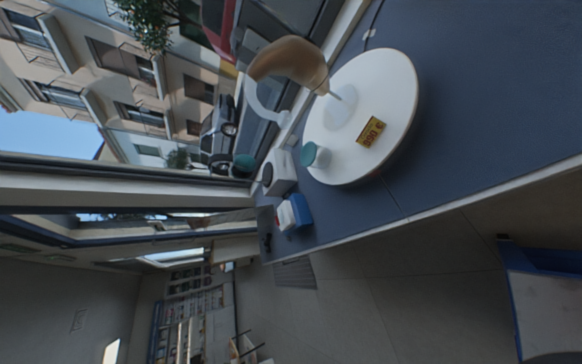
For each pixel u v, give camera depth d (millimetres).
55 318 1468
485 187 180
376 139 263
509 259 268
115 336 2616
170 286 4017
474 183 188
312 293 1305
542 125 143
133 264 2167
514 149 160
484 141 182
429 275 623
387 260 780
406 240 709
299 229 497
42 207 678
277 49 213
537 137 146
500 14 167
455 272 553
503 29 166
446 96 216
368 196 322
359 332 889
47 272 1398
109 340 2431
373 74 273
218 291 4540
